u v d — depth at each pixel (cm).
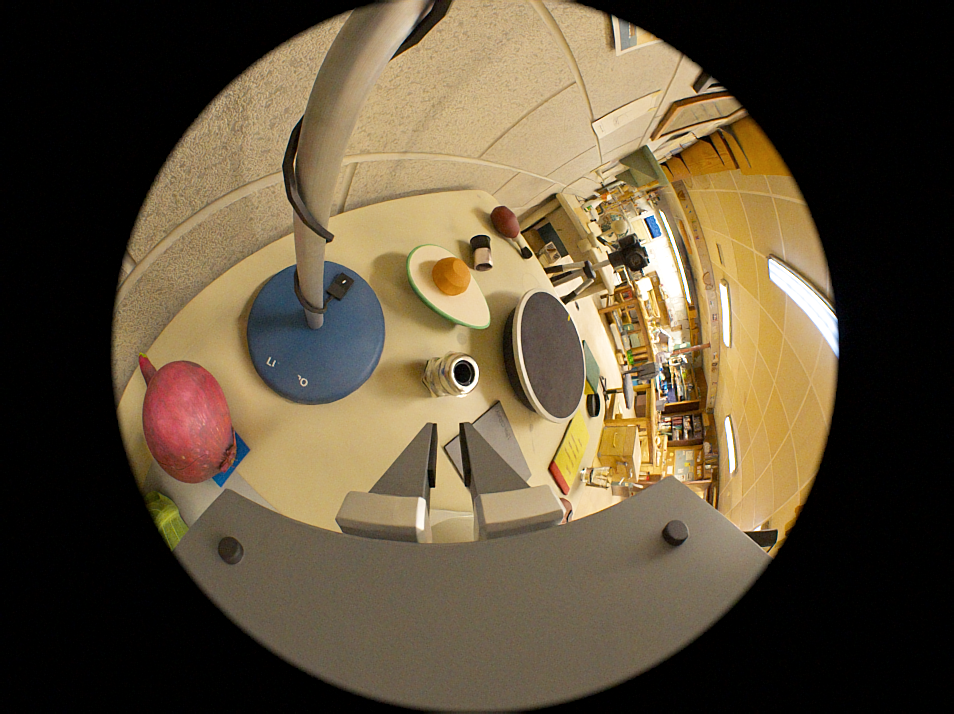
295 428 11.1
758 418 82.5
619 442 122.3
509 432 24.3
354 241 16.4
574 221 80.4
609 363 314.9
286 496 9.0
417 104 8.7
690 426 323.0
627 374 217.9
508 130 18.2
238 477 6.7
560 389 26.5
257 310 9.3
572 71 6.7
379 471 14.4
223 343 8.0
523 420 26.8
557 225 89.4
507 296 29.7
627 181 95.7
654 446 194.4
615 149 39.4
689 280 314.5
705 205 115.7
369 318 15.0
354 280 14.1
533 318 25.3
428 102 8.9
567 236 90.3
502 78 7.9
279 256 11.6
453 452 18.9
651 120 18.1
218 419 5.0
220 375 7.6
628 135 28.1
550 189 66.9
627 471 119.3
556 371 26.6
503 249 31.9
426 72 5.4
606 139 29.5
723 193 64.8
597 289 97.5
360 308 14.6
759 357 87.2
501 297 28.7
